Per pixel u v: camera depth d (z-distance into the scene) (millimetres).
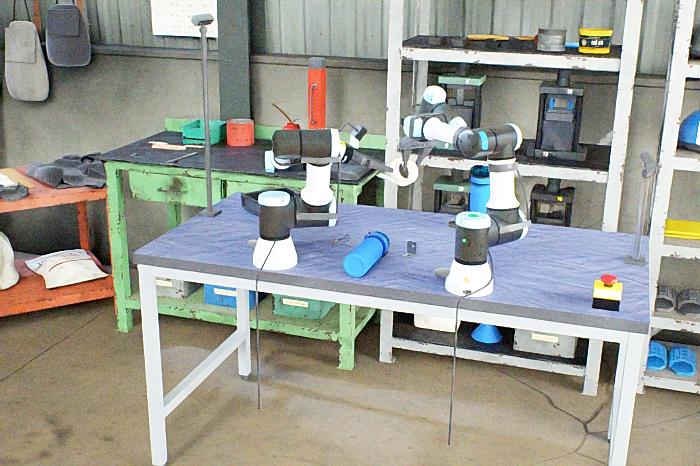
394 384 3386
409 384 3388
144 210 4417
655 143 3511
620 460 2273
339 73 3858
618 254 2606
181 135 3977
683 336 3714
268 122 4043
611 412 2954
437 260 2535
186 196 3502
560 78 3144
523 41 3363
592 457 2911
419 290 2311
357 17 3880
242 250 2595
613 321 2154
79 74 4298
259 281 2461
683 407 3238
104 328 3841
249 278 2457
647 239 2745
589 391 3316
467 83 3218
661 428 3093
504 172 2286
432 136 2349
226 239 2690
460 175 3385
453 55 3102
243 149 3719
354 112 3891
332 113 3926
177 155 3598
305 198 2403
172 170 3486
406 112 3813
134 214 4445
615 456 2274
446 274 2315
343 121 3921
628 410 2223
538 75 3577
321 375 3449
